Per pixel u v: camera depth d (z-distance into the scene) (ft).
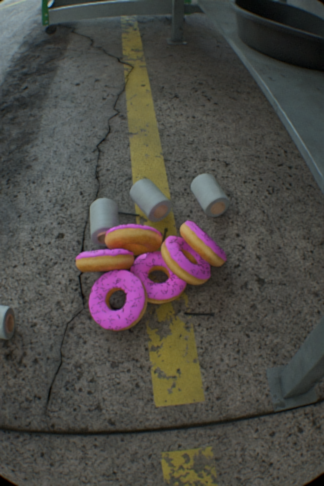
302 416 1.844
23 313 2.246
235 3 3.211
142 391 1.965
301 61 2.963
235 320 2.251
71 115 3.637
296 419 1.836
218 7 4.249
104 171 3.085
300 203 2.899
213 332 2.200
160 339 2.167
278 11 3.590
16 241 2.604
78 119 3.587
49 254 2.541
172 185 2.989
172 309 2.295
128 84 4.050
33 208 2.811
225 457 1.716
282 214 2.817
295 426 1.808
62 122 3.557
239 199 2.906
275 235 2.683
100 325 2.217
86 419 1.846
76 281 2.407
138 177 3.041
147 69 4.316
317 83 2.850
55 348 2.107
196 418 1.866
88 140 3.359
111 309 2.186
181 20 4.645
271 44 2.969
